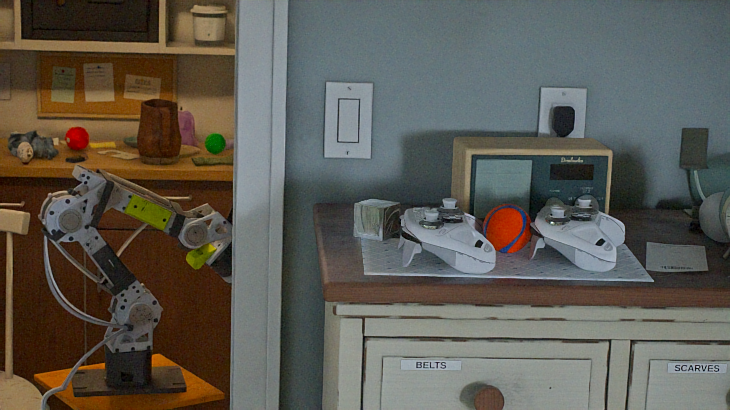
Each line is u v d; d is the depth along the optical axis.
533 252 1.989
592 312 1.914
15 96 4.852
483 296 1.885
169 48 4.696
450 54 2.290
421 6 2.271
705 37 2.309
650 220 2.256
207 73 4.876
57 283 4.554
